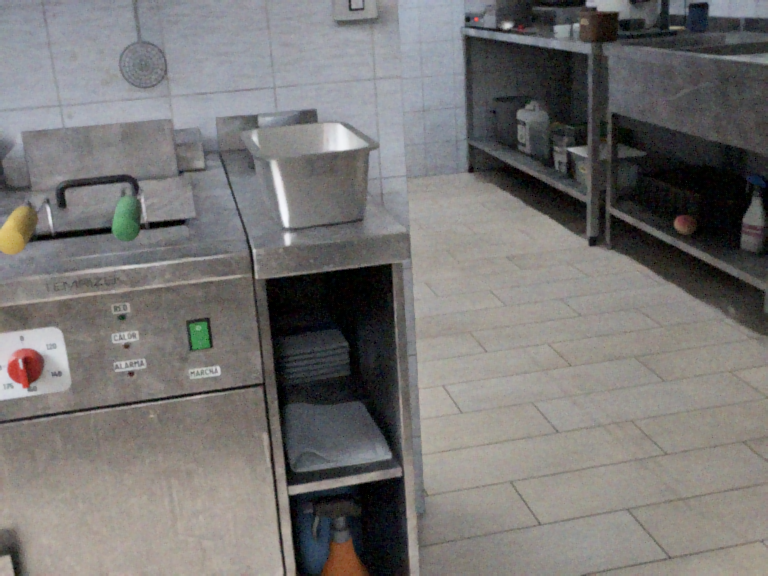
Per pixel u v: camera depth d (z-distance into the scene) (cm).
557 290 363.7
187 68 178.6
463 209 495.5
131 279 111.6
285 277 192.9
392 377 133.2
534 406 269.5
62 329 114.1
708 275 369.7
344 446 139.6
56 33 171.8
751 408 260.2
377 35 184.5
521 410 267.6
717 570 192.9
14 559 122.0
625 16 428.8
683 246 346.0
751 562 194.8
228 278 114.3
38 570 123.2
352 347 167.2
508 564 199.1
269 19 179.2
